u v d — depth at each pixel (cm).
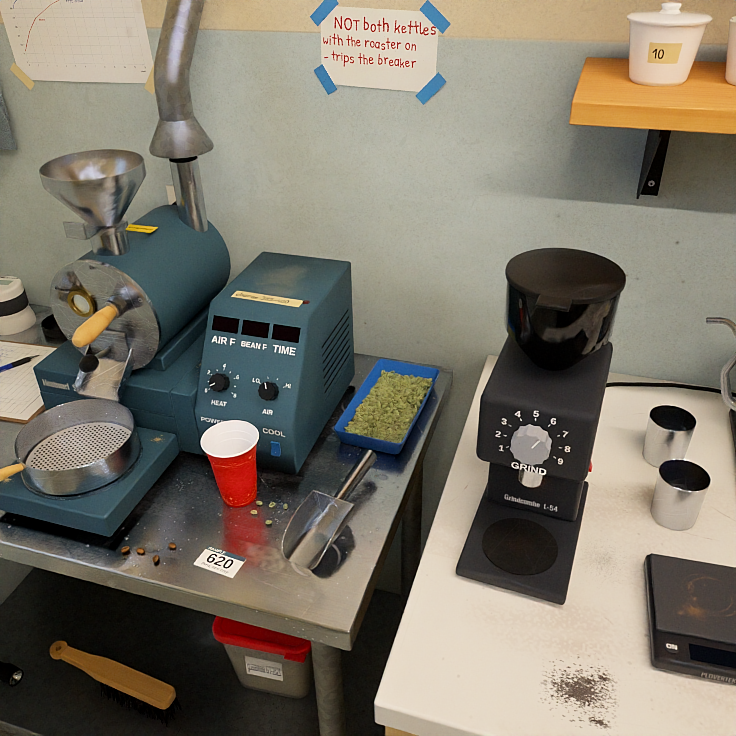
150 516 102.7
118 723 142.0
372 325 134.2
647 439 102.8
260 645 133.9
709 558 89.1
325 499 100.4
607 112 78.4
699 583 82.6
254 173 124.9
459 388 135.7
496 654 78.5
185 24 102.8
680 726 71.4
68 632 159.9
